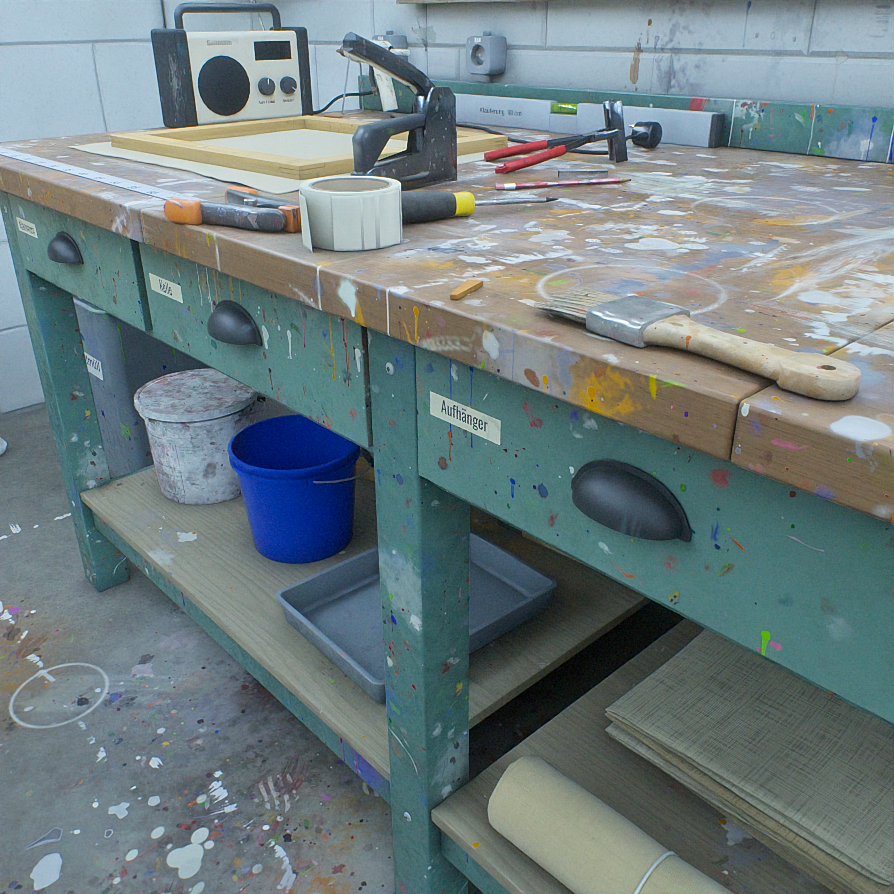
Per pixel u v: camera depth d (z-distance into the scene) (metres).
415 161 1.025
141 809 1.301
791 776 0.983
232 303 0.964
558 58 1.559
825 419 0.443
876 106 1.196
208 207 0.866
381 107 1.908
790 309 0.608
